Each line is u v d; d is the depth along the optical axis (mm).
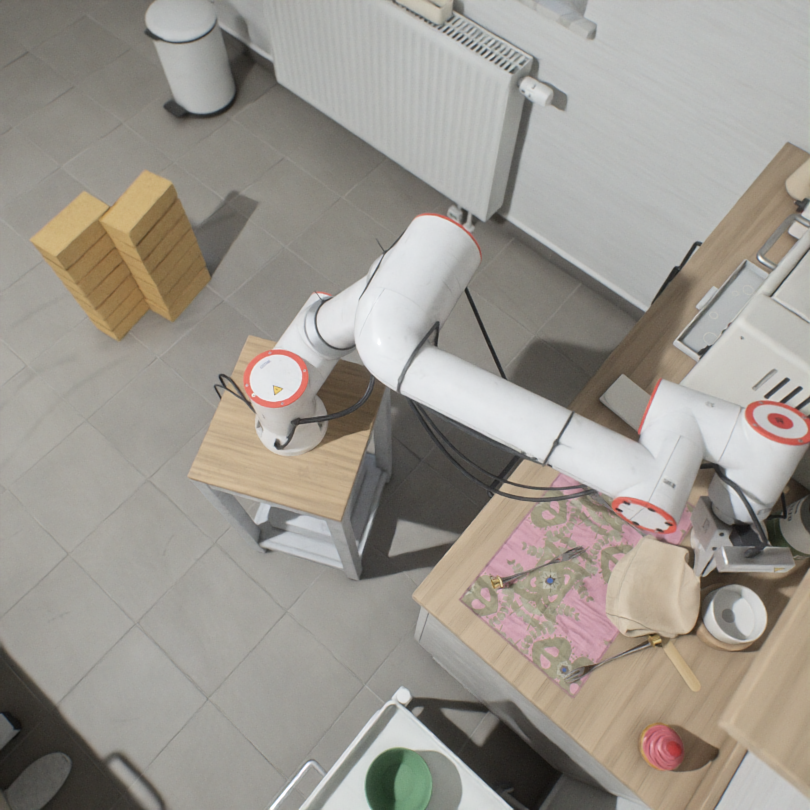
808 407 1066
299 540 1898
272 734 1832
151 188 1989
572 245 2347
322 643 1930
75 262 1959
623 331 2369
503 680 1217
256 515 1937
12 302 2363
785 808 832
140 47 2888
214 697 1866
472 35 1917
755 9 1422
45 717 1839
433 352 882
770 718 594
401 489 2119
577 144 2009
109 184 2584
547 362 2313
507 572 1153
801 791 588
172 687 1874
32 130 2686
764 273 1399
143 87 2793
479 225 2543
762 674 609
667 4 1538
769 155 1631
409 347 877
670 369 1319
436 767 1102
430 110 2132
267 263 2455
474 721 1856
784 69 1468
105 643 1917
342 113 2468
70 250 1919
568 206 2223
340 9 2077
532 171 2219
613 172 1993
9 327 2323
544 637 1111
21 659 1895
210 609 1960
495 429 859
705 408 845
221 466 1388
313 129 2720
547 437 838
